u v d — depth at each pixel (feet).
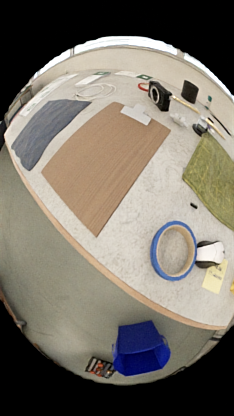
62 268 2.985
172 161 0.973
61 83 1.715
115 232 0.808
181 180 0.923
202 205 0.866
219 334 1.600
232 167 1.005
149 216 0.839
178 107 1.267
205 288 0.681
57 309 2.601
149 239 0.797
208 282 0.692
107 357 2.157
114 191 0.876
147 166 0.950
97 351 2.229
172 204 0.865
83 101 1.255
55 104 1.329
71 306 2.681
